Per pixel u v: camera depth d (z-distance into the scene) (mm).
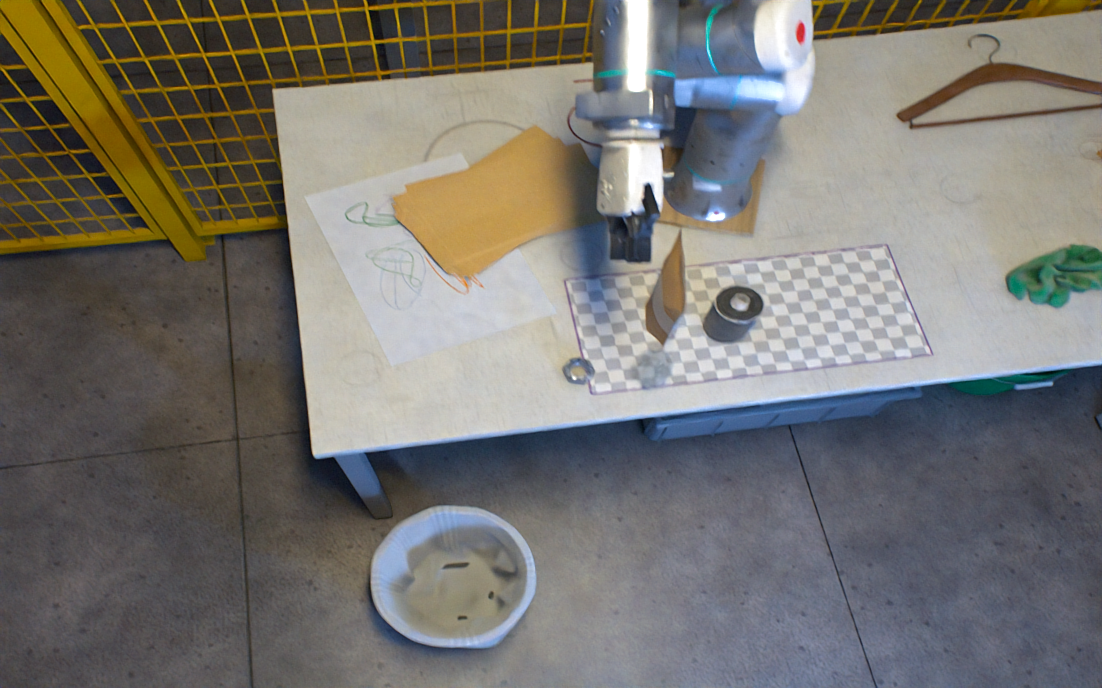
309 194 1846
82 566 2298
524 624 2273
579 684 2223
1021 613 2326
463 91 1960
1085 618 2327
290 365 2525
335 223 1821
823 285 1800
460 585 2273
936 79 2009
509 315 1753
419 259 1795
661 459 2451
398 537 2023
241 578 2296
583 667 2238
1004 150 1940
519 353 1723
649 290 1784
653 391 1701
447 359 1713
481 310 1755
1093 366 2601
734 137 1596
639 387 1702
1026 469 2474
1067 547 2395
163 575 2294
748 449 2470
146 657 2219
